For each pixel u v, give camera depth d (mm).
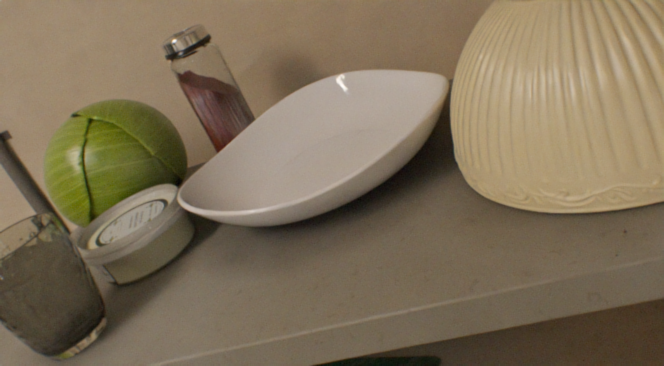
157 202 638
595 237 375
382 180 513
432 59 787
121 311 549
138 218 619
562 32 388
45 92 911
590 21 379
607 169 376
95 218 694
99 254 569
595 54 373
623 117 365
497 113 418
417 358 850
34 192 989
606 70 368
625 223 374
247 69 838
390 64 800
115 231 614
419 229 464
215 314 479
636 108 362
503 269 384
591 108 372
